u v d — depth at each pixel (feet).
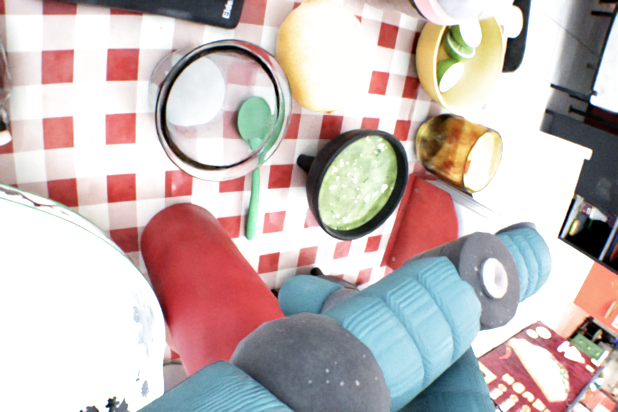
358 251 1.606
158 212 1.065
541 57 5.835
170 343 1.113
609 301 13.641
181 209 1.059
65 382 0.992
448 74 1.271
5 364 0.927
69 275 0.955
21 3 0.644
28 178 0.827
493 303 0.190
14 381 0.929
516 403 9.149
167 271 0.878
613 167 5.533
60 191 0.890
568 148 2.044
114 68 0.833
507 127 2.225
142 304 0.861
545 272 0.229
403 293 0.171
